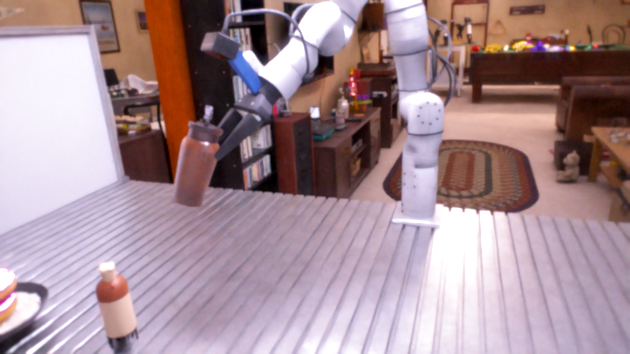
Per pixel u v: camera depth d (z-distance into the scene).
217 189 1.463
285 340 0.743
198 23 2.040
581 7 8.595
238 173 2.243
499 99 7.215
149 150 2.188
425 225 1.123
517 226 1.101
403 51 1.023
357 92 4.179
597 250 0.972
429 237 1.070
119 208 1.345
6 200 1.206
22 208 1.252
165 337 0.765
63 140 1.366
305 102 3.659
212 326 0.787
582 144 3.957
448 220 1.180
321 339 0.742
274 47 3.039
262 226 1.179
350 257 0.995
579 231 1.060
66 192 1.389
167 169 2.328
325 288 0.883
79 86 1.410
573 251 0.973
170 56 2.074
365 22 5.170
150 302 0.870
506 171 3.862
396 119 4.897
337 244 1.082
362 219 1.186
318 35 0.809
